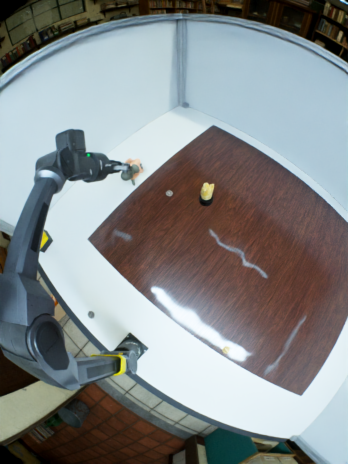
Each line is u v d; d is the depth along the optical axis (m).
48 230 0.556
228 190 0.615
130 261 0.525
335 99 0.308
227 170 0.647
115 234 0.554
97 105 0.464
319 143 0.501
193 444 0.693
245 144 0.705
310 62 0.259
